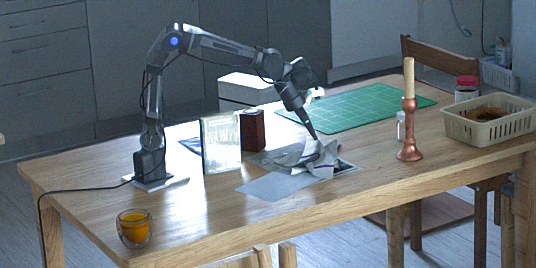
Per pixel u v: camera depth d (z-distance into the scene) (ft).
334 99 12.273
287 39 19.887
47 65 17.705
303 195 9.844
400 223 13.370
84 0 17.795
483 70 20.530
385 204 10.260
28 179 10.656
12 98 17.551
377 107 11.946
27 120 17.774
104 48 18.131
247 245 9.583
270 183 10.134
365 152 10.747
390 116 11.655
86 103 18.219
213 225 9.347
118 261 8.909
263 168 10.490
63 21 17.651
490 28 22.055
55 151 18.364
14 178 17.328
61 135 18.363
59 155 11.094
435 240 14.527
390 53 21.152
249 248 9.602
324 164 10.354
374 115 11.710
